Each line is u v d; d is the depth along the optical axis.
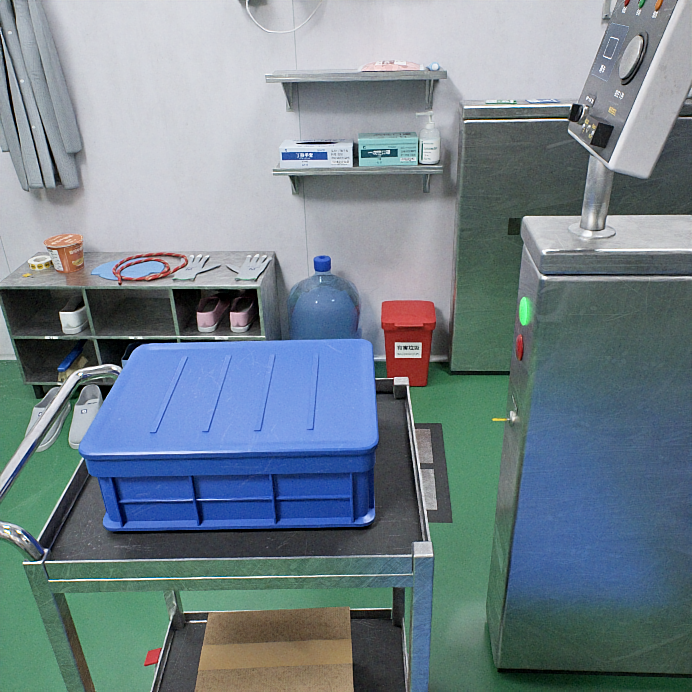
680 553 1.277
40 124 2.224
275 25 2.145
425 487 2.012
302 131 2.297
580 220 1.121
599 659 1.430
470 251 2.332
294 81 2.033
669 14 0.823
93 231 2.510
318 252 2.502
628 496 1.219
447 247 2.466
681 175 2.172
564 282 1.030
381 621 1.400
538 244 1.034
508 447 1.298
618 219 1.120
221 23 2.150
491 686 1.455
